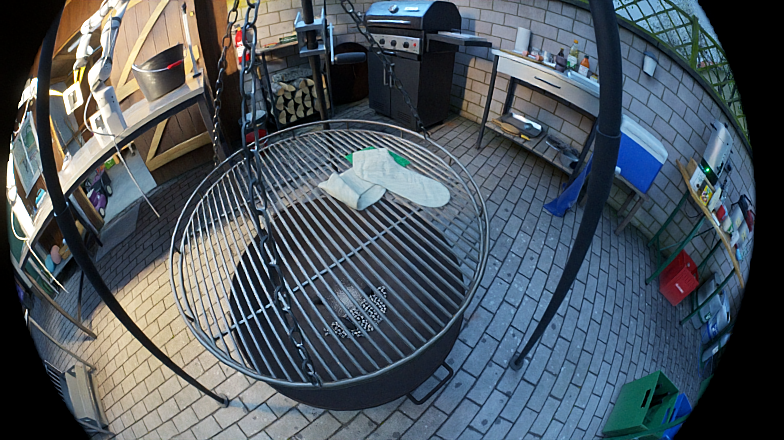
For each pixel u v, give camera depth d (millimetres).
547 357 732
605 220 1289
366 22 1682
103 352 460
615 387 473
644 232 1131
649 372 398
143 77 597
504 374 721
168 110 595
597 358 642
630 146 889
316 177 1635
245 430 521
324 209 875
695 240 574
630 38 650
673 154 708
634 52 686
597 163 179
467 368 766
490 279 1062
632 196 1136
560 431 439
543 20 1176
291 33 1814
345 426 607
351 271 826
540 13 1155
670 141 704
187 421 452
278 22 1659
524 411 575
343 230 889
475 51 1849
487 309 952
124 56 760
